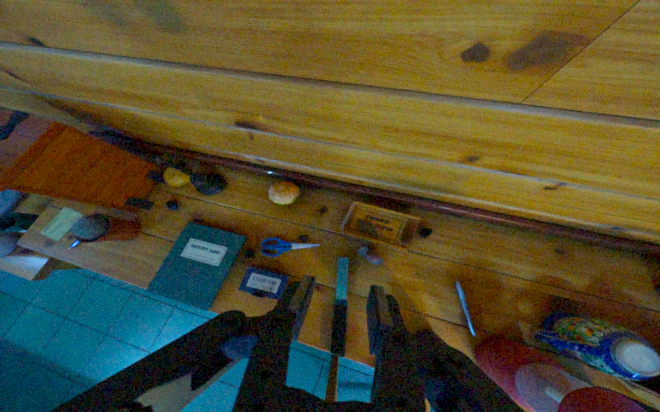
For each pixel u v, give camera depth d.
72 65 0.310
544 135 0.214
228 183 0.593
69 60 0.299
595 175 0.255
